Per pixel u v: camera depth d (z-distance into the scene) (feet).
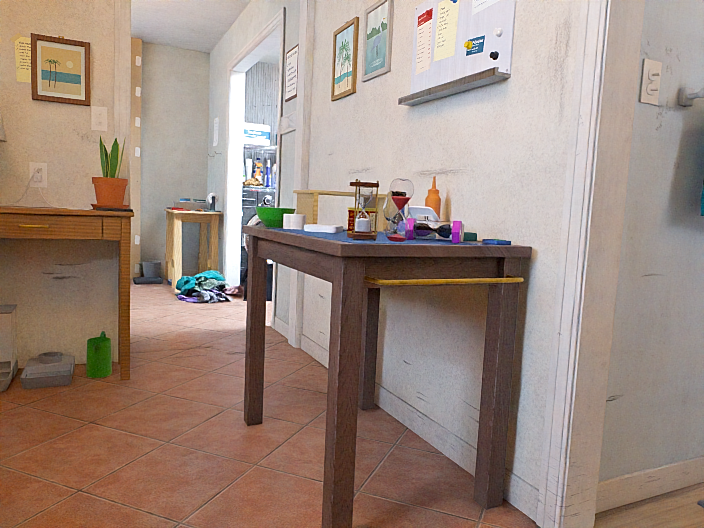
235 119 16.127
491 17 5.400
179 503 4.883
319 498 5.078
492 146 5.428
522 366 5.051
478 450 5.105
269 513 4.791
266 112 19.949
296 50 10.601
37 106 8.166
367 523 4.710
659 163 4.942
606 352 4.619
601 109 4.270
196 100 18.822
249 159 18.317
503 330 4.857
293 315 10.515
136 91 17.651
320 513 4.829
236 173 16.320
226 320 12.605
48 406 6.979
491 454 4.961
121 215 7.795
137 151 17.865
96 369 8.143
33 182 8.238
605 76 4.249
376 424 6.897
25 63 8.037
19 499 4.827
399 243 4.256
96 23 8.385
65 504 4.782
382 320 7.519
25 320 8.411
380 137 7.563
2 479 5.150
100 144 8.157
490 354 4.947
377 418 7.098
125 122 8.676
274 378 8.540
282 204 11.541
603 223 4.425
